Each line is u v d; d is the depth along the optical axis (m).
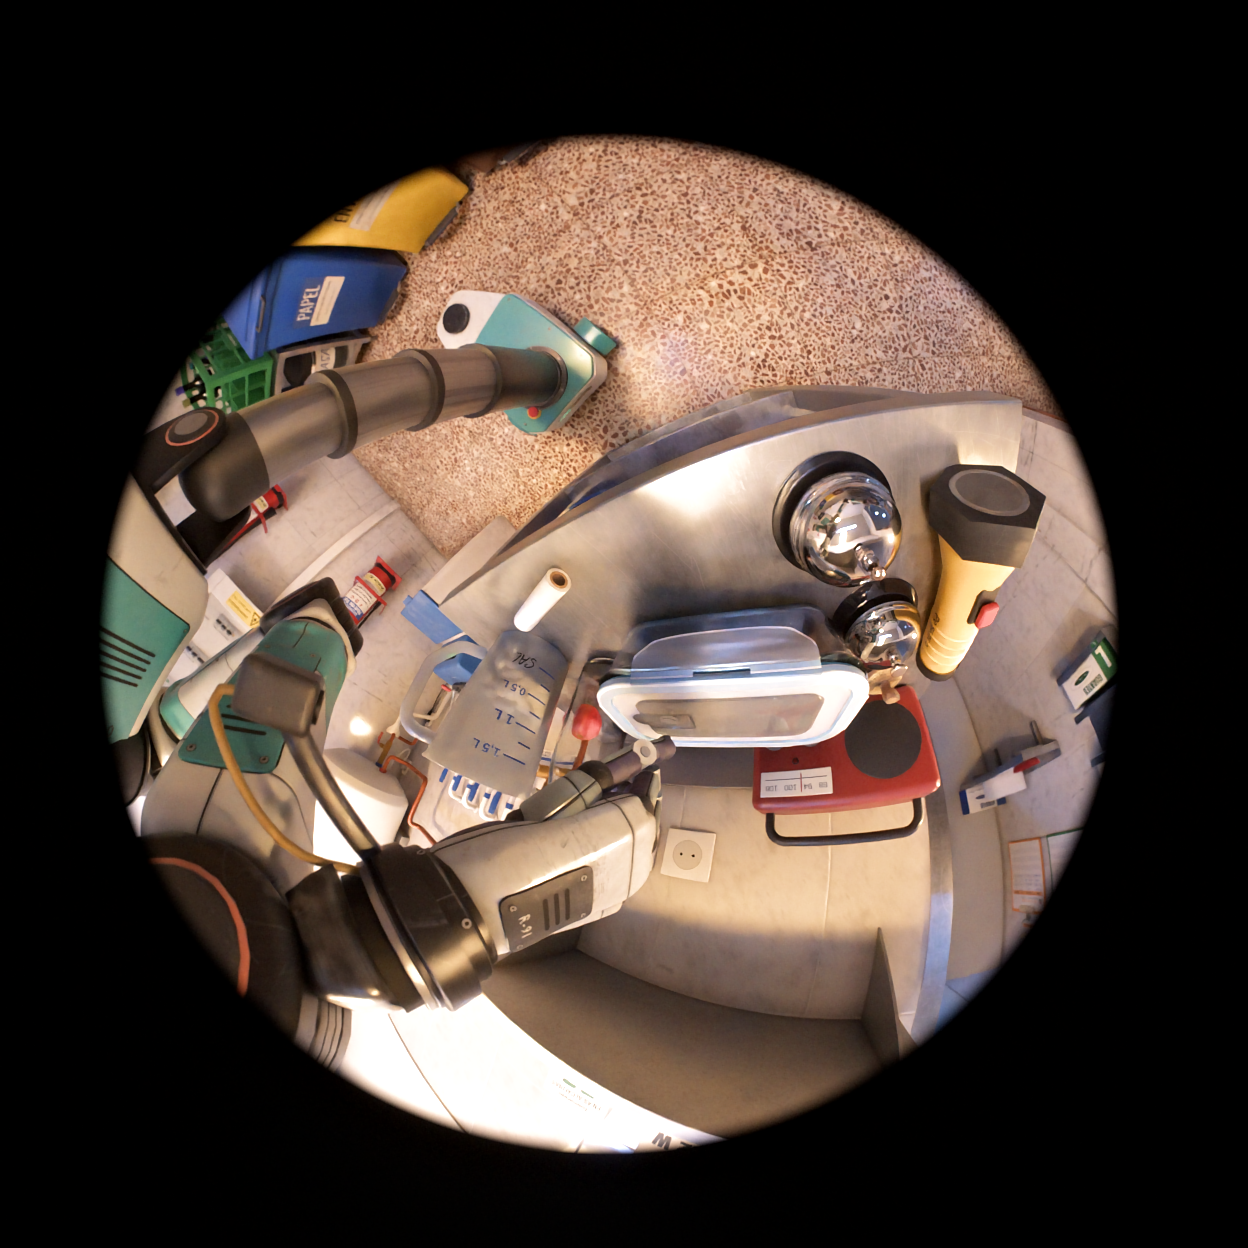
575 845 0.086
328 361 0.369
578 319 0.470
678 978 0.201
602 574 0.207
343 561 0.947
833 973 0.109
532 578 0.228
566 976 0.201
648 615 0.230
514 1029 0.087
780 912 0.214
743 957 0.189
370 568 1.079
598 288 0.377
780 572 0.161
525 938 0.059
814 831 0.266
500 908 0.057
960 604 0.081
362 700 0.977
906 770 0.149
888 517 0.076
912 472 0.075
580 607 0.244
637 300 0.398
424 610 0.883
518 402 0.445
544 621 0.274
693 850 0.340
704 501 0.141
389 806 0.651
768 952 0.179
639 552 0.182
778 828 0.301
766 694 0.147
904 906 0.115
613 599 0.226
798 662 0.125
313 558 0.805
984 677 0.518
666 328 0.459
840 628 0.166
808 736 0.180
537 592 0.213
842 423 0.078
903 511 0.093
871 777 0.174
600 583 0.215
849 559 0.096
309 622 0.119
